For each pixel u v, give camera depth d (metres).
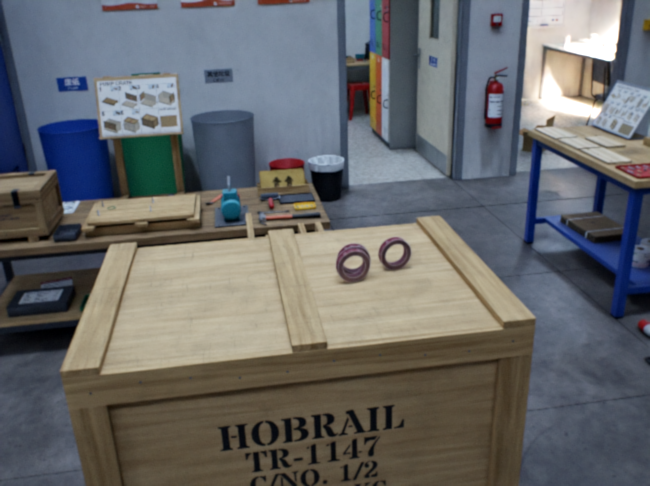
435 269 2.034
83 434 1.605
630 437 2.650
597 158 3.574
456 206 5.314
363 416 1.747
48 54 5.047
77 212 3.597
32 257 3.202
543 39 9.298
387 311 1.792
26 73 5.073
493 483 1.884
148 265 2.137
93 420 1.594
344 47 5.373
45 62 5.065
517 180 5.910
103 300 1.863
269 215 3.448
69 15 4.967
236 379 1.614
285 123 5.542
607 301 3.727
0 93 4.814
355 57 8.728
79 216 3.534
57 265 4.468
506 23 5.518
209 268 2.098
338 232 2.354
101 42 5.074
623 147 3.803
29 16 4.926
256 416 1.692
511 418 1.802
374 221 5.055
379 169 6.388
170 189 5.131
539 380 3.036
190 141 5.472
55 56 5.060
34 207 3.157
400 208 5.314
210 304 1.866
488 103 5.629
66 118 5.246
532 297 3.803
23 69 5.059
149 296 1.926
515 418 1.805
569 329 3.454
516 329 1.691
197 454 1.708
